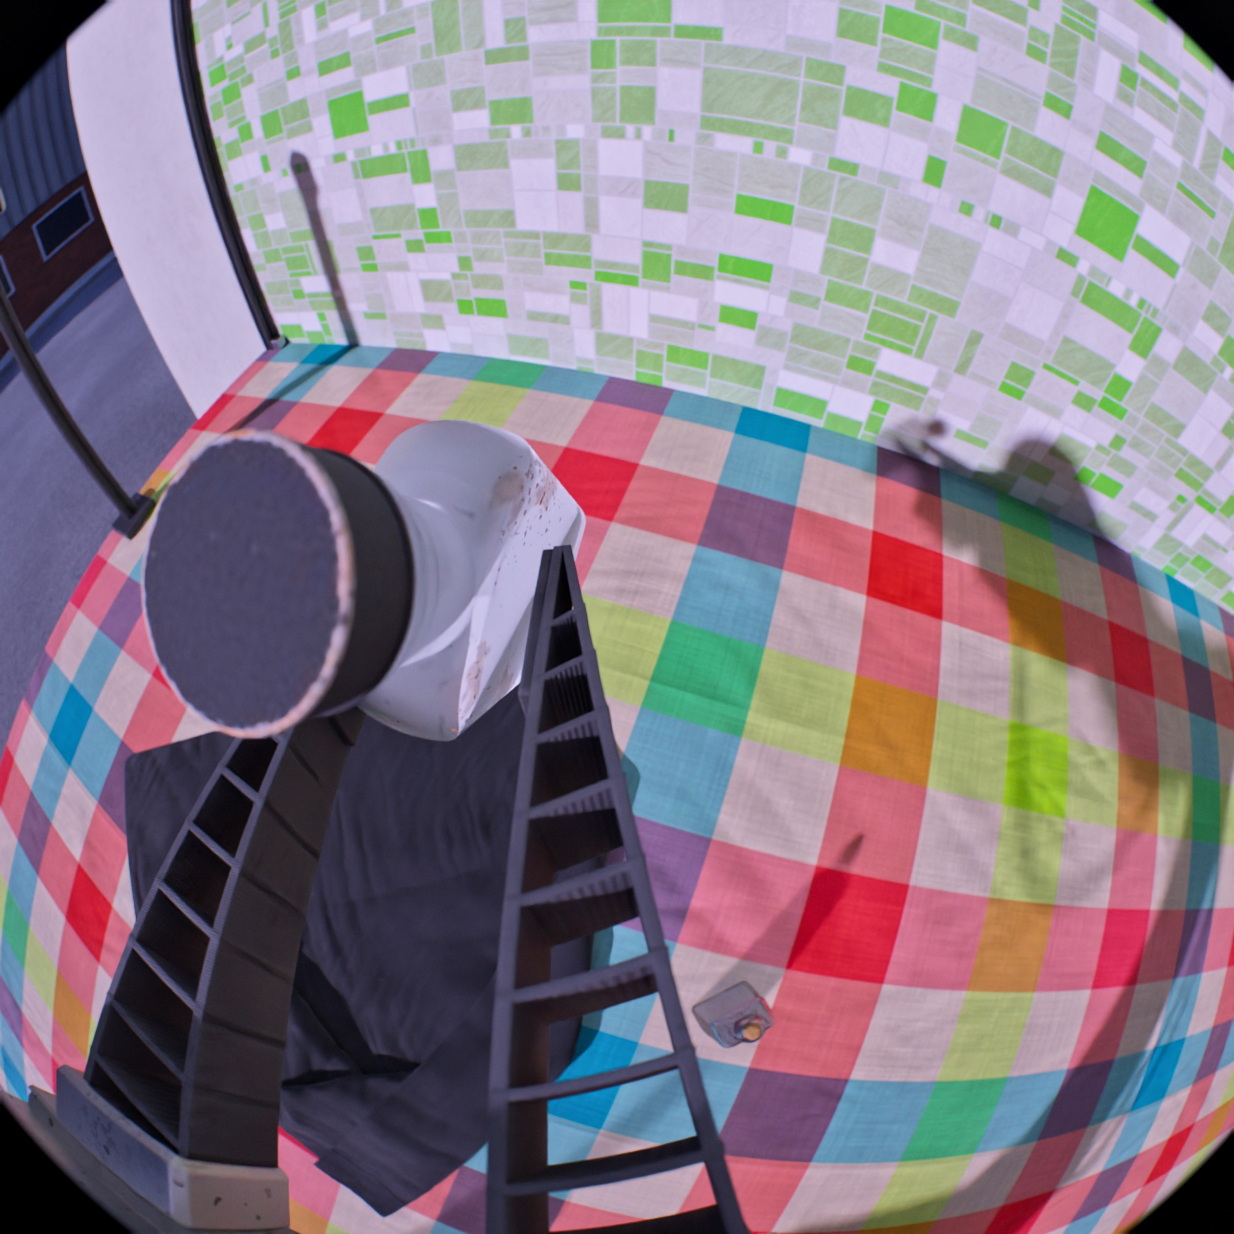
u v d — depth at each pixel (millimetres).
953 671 408
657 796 363
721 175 356
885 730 384
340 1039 259
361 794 355
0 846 264
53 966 217
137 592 445
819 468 518
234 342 1066
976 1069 239
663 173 369
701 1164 223
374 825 345
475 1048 262
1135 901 284
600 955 308
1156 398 324
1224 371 246
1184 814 316
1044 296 322
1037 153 220
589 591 445
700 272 446
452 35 266
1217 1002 184
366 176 416
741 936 313
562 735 64
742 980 298
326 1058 238
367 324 610
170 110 441
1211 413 288
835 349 466
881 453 533
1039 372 383
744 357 512
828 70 242
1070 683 398
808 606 438
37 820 297
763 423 549
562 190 406
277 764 61
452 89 321
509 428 543
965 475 520
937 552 469
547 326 552
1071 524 496
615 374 583
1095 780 349
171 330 1067
